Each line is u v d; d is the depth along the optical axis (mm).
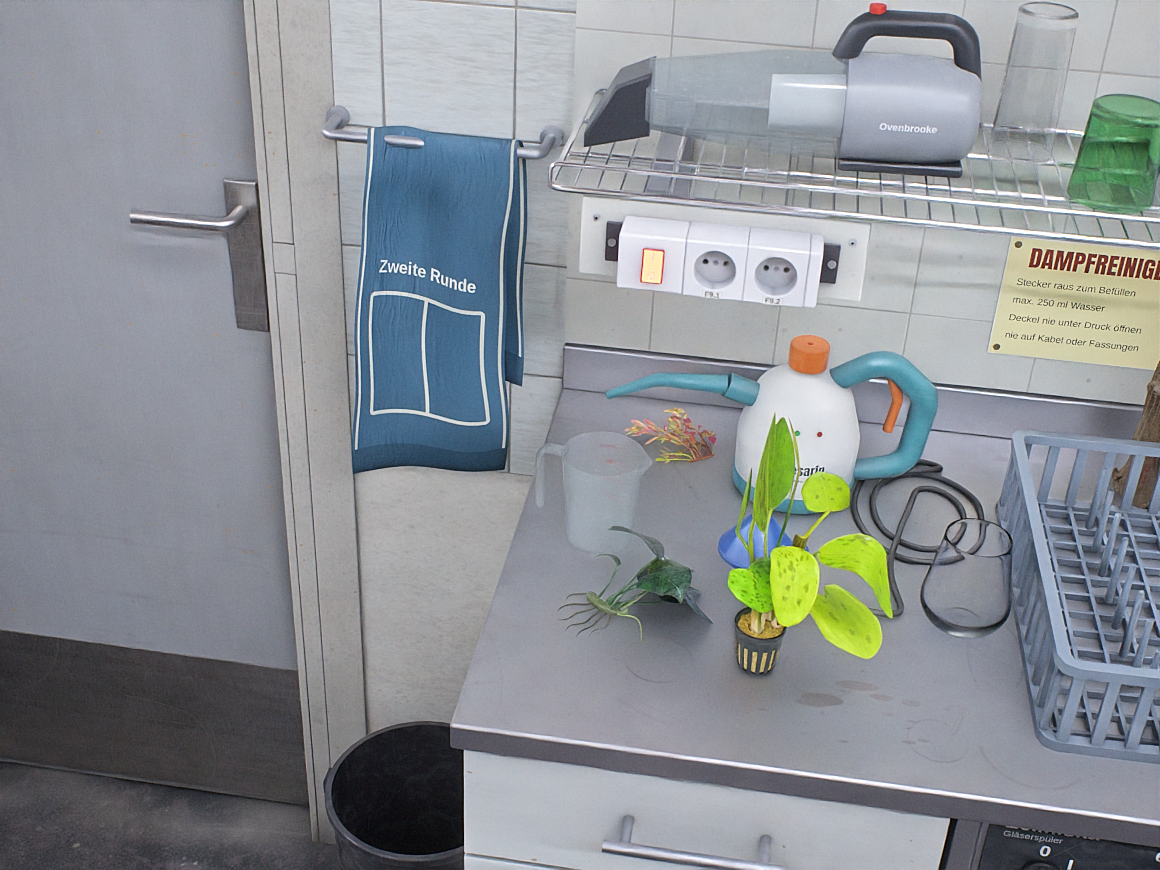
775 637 1367
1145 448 1591
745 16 1570
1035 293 1681
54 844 2348
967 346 1730
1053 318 1693
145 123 1830
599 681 1382
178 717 2365
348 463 1970
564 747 1318
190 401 2040
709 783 1315
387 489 1991
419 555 2042
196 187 1866
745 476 1637
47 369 2049
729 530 1569
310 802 2326
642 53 1608
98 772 2464
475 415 1804
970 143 1407
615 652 1418
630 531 1453
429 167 1655
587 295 1772
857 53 1405
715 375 1608
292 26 1665
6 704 2411
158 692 2343
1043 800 1275
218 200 1870
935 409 1615
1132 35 1520
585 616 1463
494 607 1469
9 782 2457
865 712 1361
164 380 2028
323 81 1694
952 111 1386
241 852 2349
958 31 1380
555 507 1620
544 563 1534
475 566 2037
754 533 1533
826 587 1353
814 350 1572
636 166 1677
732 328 1765
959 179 1627
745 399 1608
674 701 1363
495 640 1427
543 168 1711
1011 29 1535
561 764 1364
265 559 2167
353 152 1738
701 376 1605
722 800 1357
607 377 1820
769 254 1344
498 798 1400
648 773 1319
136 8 1754
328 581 2083
